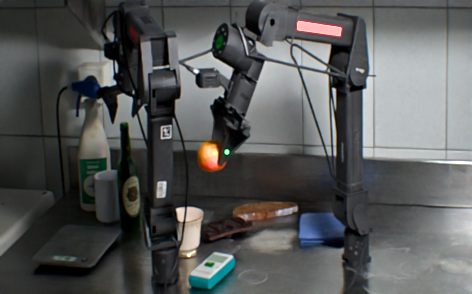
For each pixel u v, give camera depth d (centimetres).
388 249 239.7
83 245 245.2
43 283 230.9
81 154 269.4
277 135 273.7
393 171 264.4
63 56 285.1
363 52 220.3
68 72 285.7
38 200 279.2
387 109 264.7
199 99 277.3
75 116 287.8
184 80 277.4
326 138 270.5
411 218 256.9
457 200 261.6
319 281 225.5
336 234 246.4
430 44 258.6
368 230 229.1
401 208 263.6
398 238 245.5
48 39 285.2
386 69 262.7
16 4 285.7
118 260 241.3
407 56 260.7
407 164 263.1
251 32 207.3
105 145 269.8
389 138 266.1
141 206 274.1
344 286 222.4
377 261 233.7
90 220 266.2
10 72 290.3
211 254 242.2
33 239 255.6
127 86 245.4
